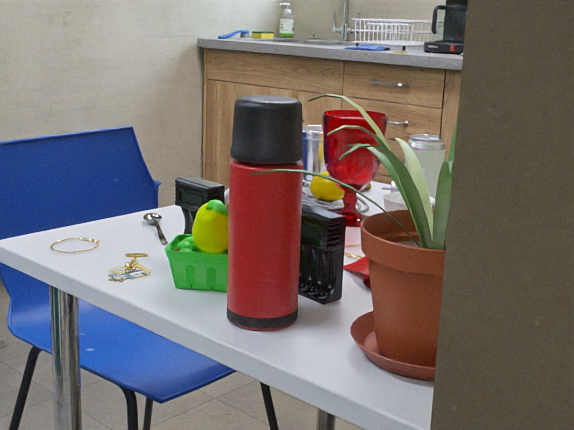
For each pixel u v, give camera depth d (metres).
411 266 0.711
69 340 1.138
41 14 3.108
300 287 0.960
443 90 2.900
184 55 3.666
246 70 3.553
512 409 0.480
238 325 0.845
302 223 0.929
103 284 0.962
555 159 0.437
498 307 0.475
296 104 0.800
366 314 0.843
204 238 0.913
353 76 3.160
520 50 0.441
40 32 3.119
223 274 0.937
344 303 0.927
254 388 2.306
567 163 0.433
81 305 1.642
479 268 0.480
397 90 3.031
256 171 0.797
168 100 3.648
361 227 0.765
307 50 3.246
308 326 0.857
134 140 1.760
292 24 3.959
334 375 0.746
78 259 1.051
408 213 0.835
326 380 0.735
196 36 3.696
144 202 1.795
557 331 0.452
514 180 0.456
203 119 3.796
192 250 0.947
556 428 0.462
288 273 0.833
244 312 0.837
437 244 0.760
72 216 1.672
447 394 0.510
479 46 0.457
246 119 0.793
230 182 0.826
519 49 0.441
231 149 0.818
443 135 2.927
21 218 1.567
